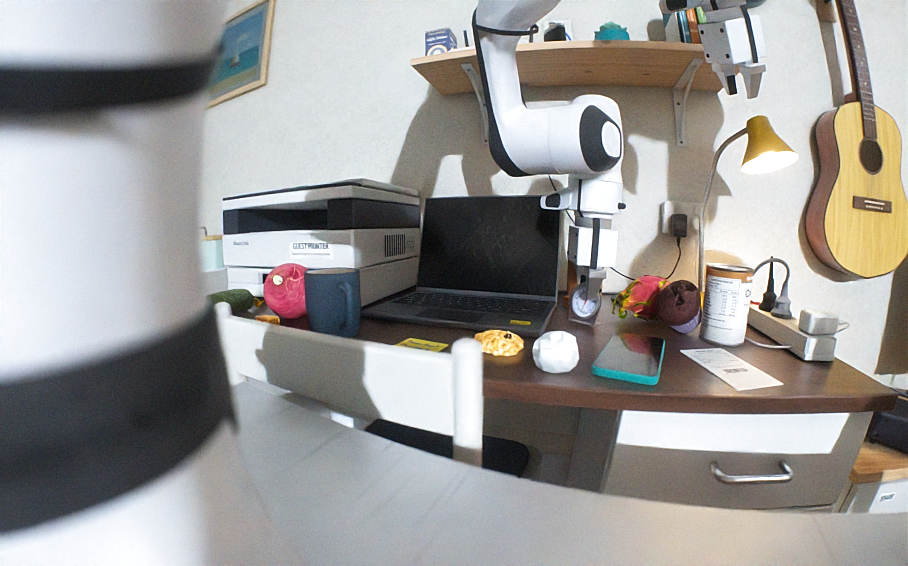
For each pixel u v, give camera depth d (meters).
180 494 0.071
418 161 0.982
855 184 0.466
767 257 0.664
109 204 0.058
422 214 1.000
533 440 0.970
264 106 1.168
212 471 0.087
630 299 0.543
